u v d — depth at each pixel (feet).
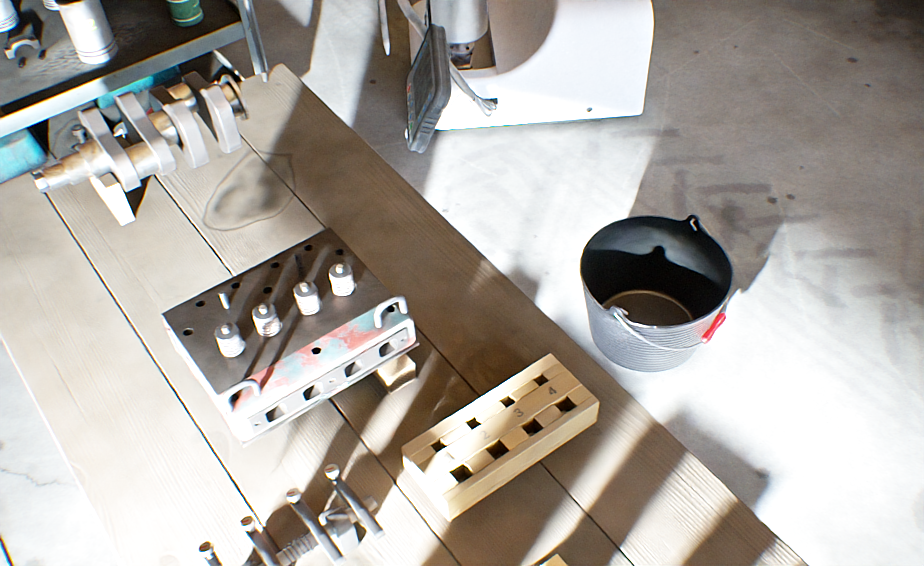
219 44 7.459
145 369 3.994
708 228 8.002
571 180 8.449
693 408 6.843
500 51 8.654
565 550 3.396
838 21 9.865
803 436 6.658
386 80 9.497
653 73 9.410
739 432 6.698
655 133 8.820
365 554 3.415
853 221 7.993
